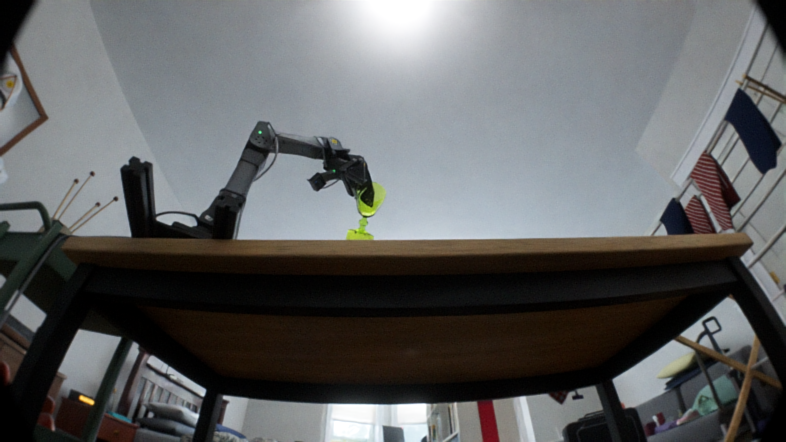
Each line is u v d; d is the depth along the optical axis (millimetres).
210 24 1696
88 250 346
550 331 530
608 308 478
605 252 360
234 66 1924
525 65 1967
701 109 1665
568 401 3925
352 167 806
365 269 371
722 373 1812
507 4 1679
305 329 495
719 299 399
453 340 536
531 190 2804
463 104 2194
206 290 353
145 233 363
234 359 622
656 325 552
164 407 1885
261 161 692
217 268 369
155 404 1886
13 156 1076
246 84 2027
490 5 1689
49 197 1367
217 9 1633
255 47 1843
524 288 364
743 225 626
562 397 760
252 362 630
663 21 1621
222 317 470
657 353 2915
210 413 646
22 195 1161
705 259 388
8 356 793
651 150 2237
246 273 376
